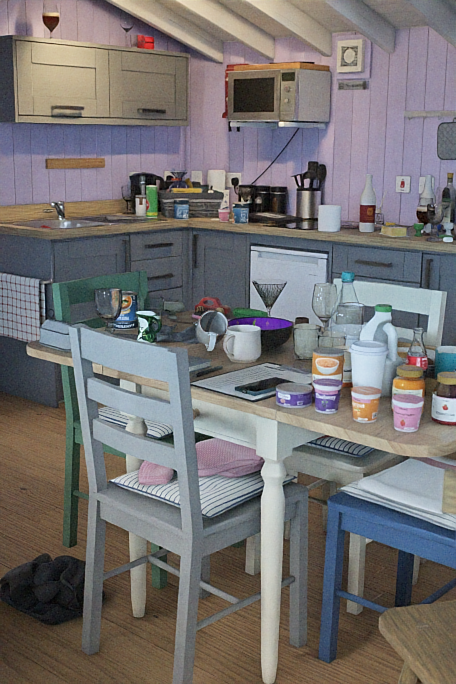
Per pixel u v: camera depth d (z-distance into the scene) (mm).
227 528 2220
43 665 2395
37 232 4471
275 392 2216
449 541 2117
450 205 4617
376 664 2416
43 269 4525
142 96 5131
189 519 2115
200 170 5828
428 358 2396
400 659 2440
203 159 5797
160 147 5716
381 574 2915
